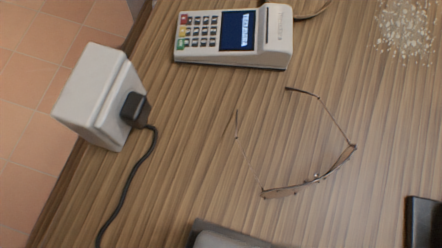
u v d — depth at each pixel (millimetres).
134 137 417
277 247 88
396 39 475
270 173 407
